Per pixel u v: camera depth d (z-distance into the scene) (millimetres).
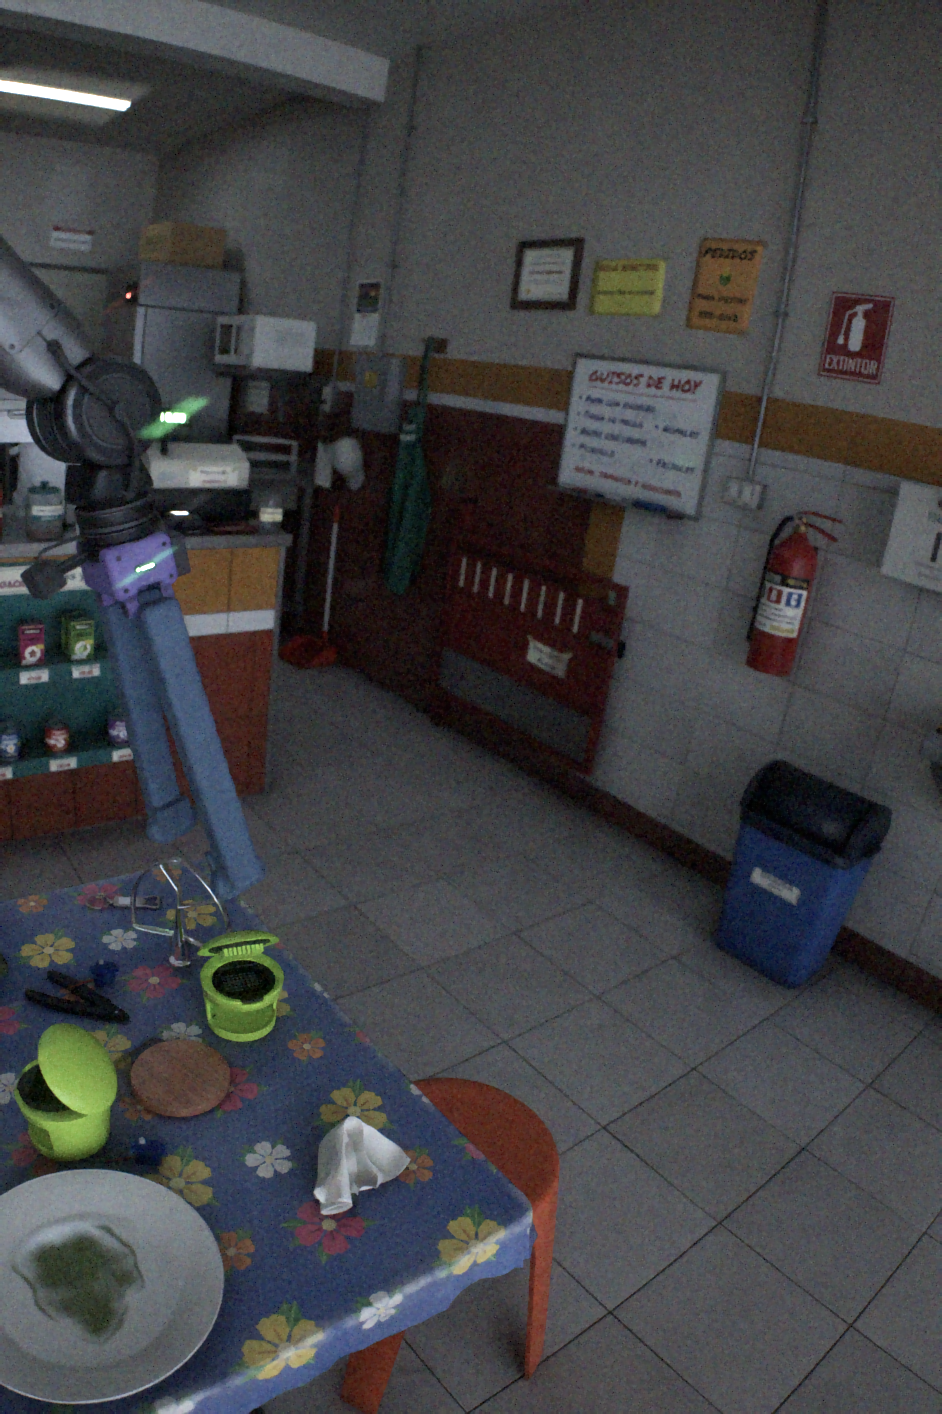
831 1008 2211
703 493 2655
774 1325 1294
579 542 3100
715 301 2522
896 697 2249
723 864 2772
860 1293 1354
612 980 2255
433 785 3246
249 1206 686
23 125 4861
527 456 3246
